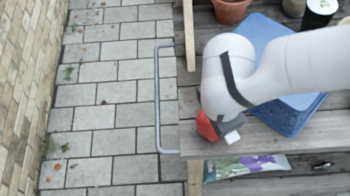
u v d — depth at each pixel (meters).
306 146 0.826
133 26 2.327
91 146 1.870
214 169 1.419
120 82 2.085
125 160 1.811
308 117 0.845
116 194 1.716
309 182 1.421
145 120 1.932
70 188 1.751
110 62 2.171
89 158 1.828
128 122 1.931
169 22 2.328
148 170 1.773
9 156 1.509
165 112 1.953
